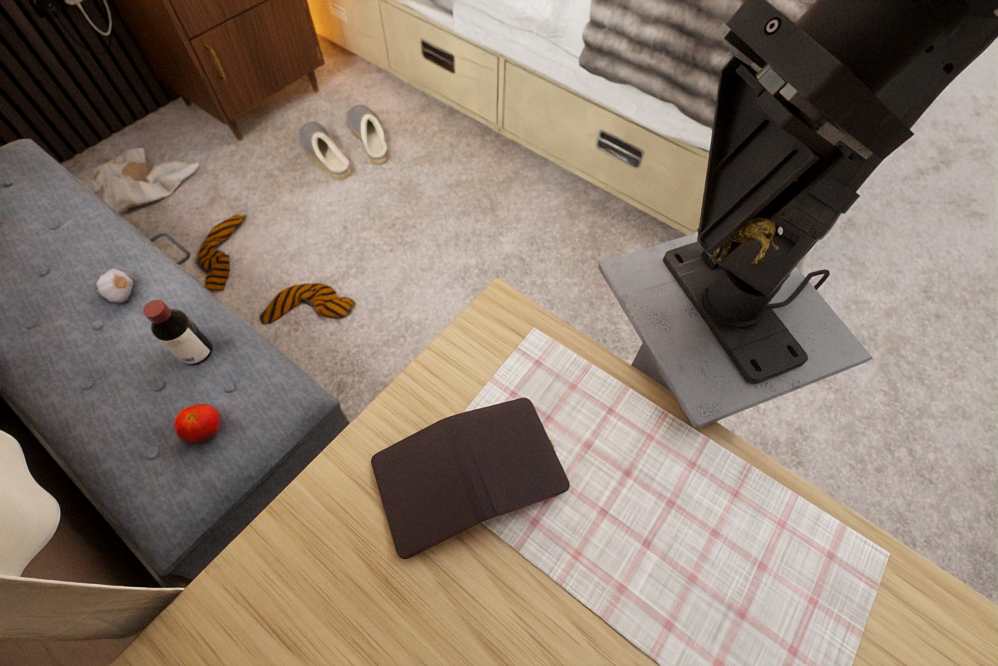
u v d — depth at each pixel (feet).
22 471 1.925
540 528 1.721
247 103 5.926
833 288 5.281
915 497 4.235
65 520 3.031
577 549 1.690
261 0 5.420
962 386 4.746
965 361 4.877
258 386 3.056
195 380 3.063
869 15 0.803
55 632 1.373
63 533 2.873
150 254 3.552
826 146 0.906
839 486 4.271
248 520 3.077
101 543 3.157
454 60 5.807
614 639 1.570
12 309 3.296
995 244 5.606
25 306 3.315
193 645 1.546
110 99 6.033
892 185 6.035
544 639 1.567
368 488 1.785
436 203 5.792
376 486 1.789
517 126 5.884
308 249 5.438
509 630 1.577
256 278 5.242
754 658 1.545
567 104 5.227
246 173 5.985
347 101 6.660
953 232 5.684
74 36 5.458
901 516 4.158
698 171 4.792
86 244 3.555
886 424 4.549
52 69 5.466
